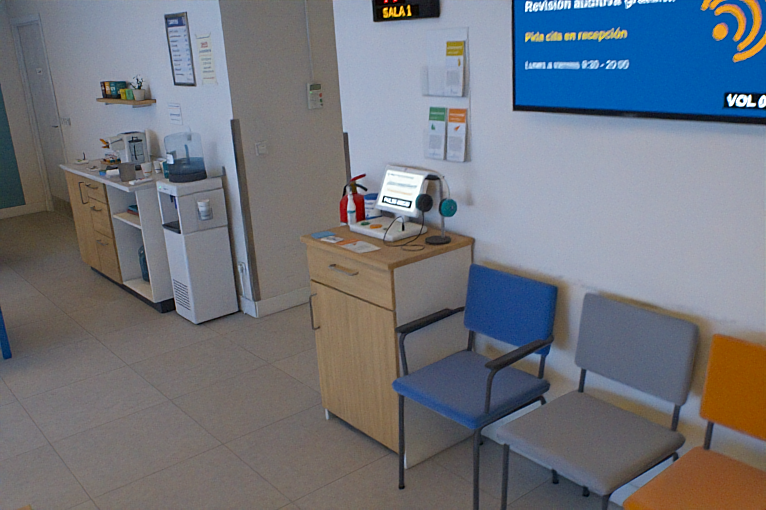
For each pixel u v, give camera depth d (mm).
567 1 2382
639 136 2389
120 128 6118
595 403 2596
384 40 3259
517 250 2928
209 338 4633
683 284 2390
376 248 3027
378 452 3266
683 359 2324
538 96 2562
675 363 2348
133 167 4996
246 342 4534
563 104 2488
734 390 2182
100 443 3494
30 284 5943
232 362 4269
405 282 2914
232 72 4474
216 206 4761
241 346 4481
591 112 2410
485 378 2839
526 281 2794
